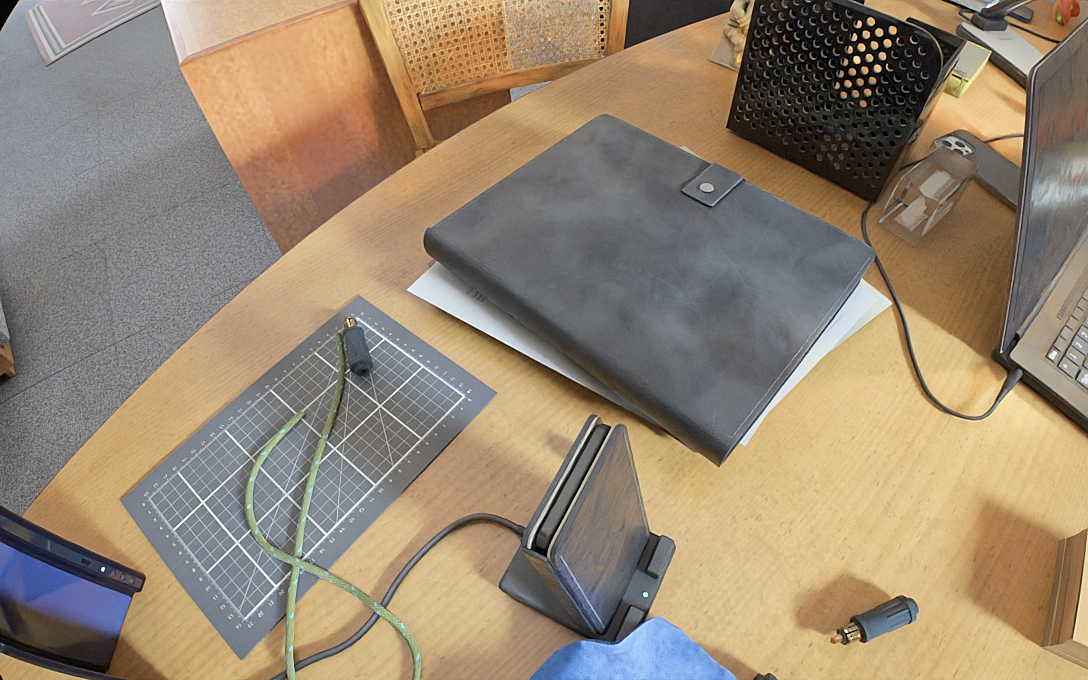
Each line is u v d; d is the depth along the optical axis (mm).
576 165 536
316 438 449
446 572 391
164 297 1518
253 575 387
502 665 357
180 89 2184
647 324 424
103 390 1343
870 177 583
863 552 393
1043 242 454
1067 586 354
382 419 458
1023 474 421
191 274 1566
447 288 506
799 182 624
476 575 390
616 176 526
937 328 506
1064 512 401
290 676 342
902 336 501
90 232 1692
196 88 892
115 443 449
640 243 474
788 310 432
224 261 1591
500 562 395
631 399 409
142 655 354
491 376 483
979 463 428
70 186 1844
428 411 462
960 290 532
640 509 344
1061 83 377
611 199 507
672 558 394
